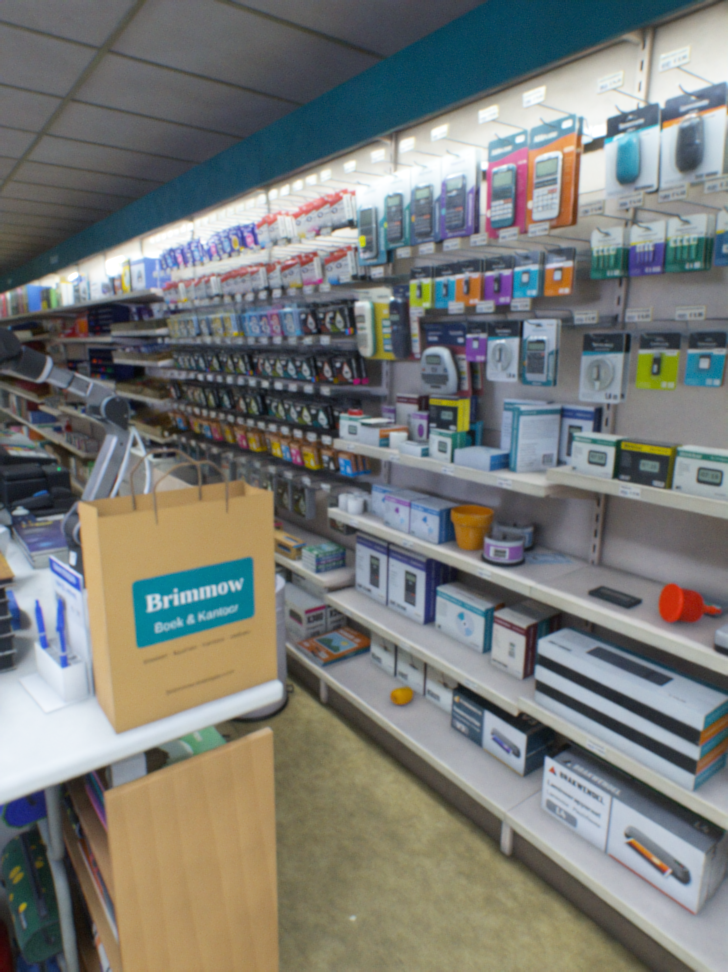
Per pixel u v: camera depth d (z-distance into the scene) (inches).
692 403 65.52
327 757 94.89
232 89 105.82
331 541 125.69
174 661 35.71
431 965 63.17
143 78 101.72
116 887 36.49
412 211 84.25
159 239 150.48
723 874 65.42
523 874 74.15
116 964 41.17
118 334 187.85
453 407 80.15
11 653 40.86
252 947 43.77
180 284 149.04
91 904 45.55
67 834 52.02
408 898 70.81
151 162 148.90
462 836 79.82
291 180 121.52
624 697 61.93
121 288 181.22
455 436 80.31
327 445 109.37
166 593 34.64
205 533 35.38
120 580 32.94
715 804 55.77
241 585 37.44
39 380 50.77
